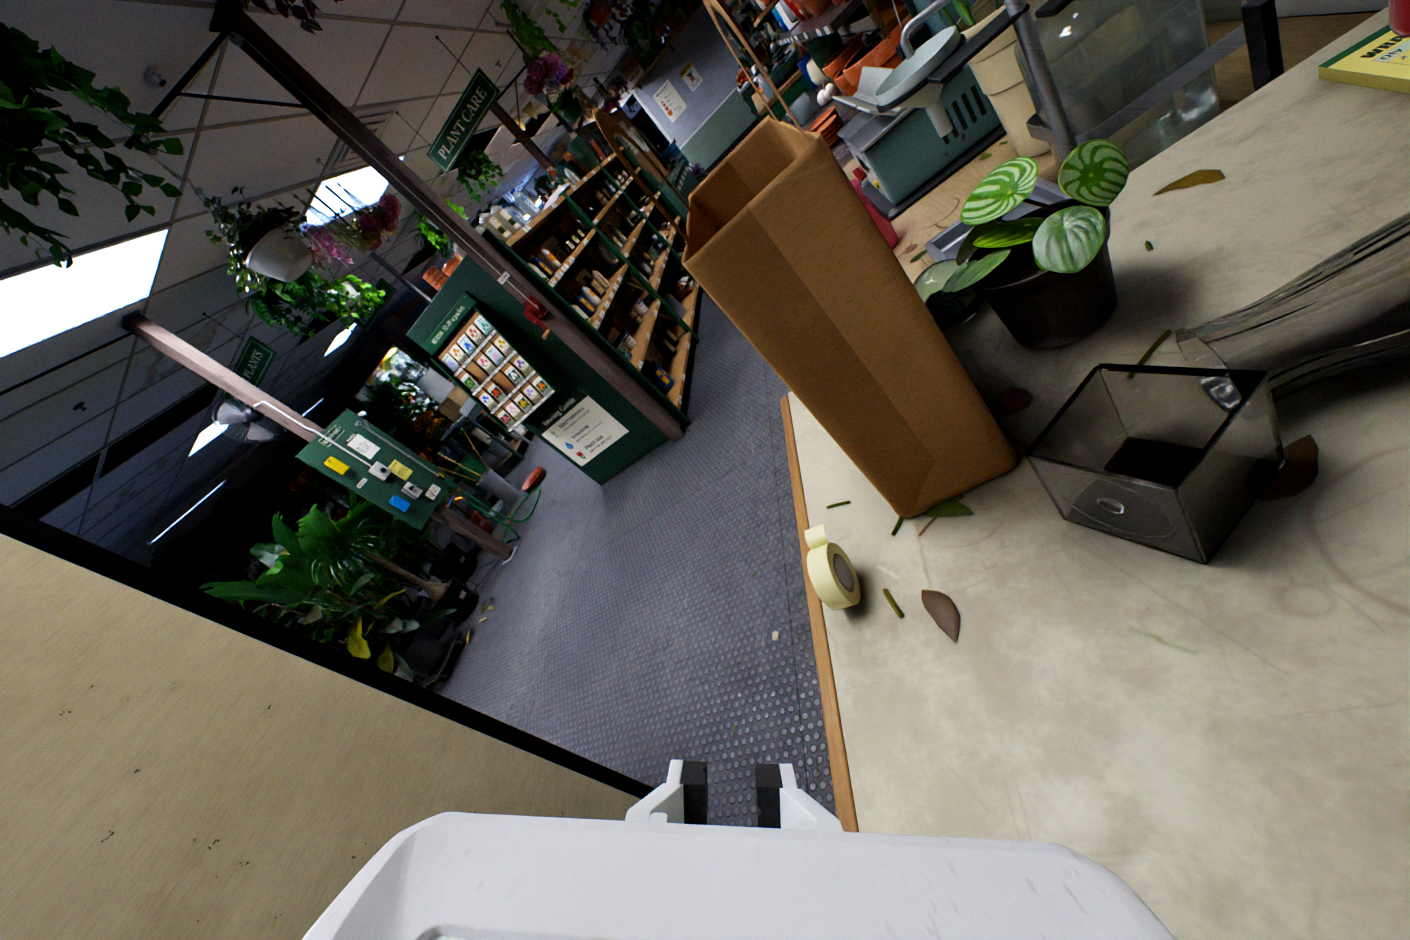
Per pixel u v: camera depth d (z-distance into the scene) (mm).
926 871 124
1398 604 222
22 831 652
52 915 639
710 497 2422
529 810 1142
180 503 6839
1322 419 280
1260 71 524
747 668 1605
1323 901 191
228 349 4357
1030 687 298
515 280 2524
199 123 2239
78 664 754
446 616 3788
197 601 888
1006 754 286
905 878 123
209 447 6038
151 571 862
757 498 2145
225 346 4258
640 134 9429
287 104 2056
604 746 1850
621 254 3689
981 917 112
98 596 803
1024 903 115
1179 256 409
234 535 6254
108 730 745
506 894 121
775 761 1340
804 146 353
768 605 1711
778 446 2281
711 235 476
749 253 300
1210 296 369
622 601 2396
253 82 2332
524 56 3842
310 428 3274
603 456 3389
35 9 1438
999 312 442
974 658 329
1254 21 498
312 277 3506
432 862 131
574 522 3501
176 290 3050
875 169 1032
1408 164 331
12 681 702
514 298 2685
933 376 346
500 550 3961
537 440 6123
